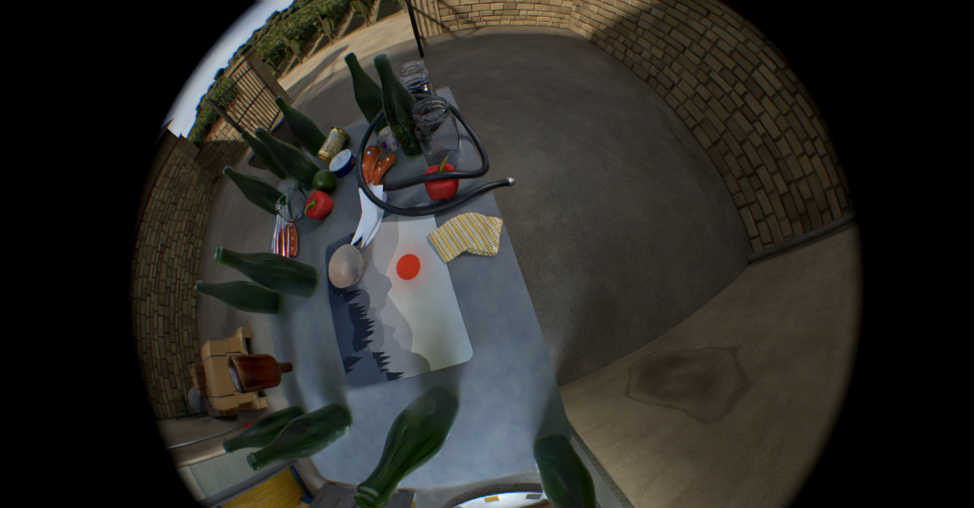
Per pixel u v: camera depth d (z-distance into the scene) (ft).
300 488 2.685
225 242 4.325
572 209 4.203
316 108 5.367
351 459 1.177
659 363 2.657
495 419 1.277
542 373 1.330
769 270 2.471
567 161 4.426
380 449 1.214
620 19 3.502
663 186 4.386
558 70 5.310
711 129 3.926
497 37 6.061
